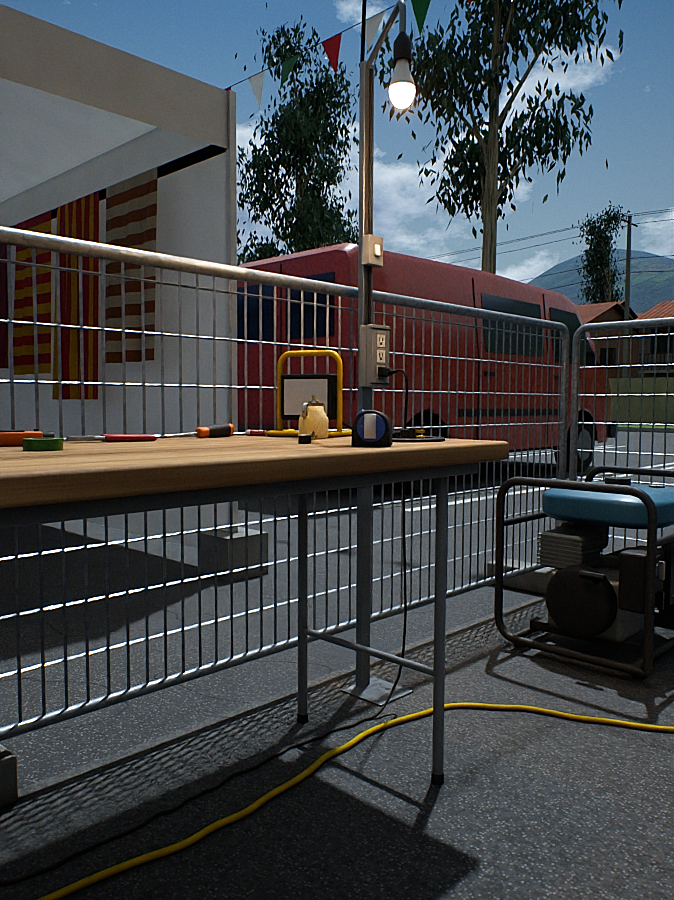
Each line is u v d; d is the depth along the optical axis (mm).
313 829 1404
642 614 2380
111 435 1442
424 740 1778
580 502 2370
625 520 2276
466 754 1708
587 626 2288
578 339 3156
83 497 878
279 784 1569
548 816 1452
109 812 1459
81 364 1577
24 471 832
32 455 1082
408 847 1349
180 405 1762
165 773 1614
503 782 1582
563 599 2335
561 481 2269
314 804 1492
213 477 1012
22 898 1205
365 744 1755
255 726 1850
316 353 1732
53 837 1374
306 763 1661
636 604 2161
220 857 1316
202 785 1564
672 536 2182
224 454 1122
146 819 1424
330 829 1404
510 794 1533
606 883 1250
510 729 1840
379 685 2111
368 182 2013
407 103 1663
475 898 1210
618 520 2288
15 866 1288
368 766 1649
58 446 1192
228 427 1686
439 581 1543
